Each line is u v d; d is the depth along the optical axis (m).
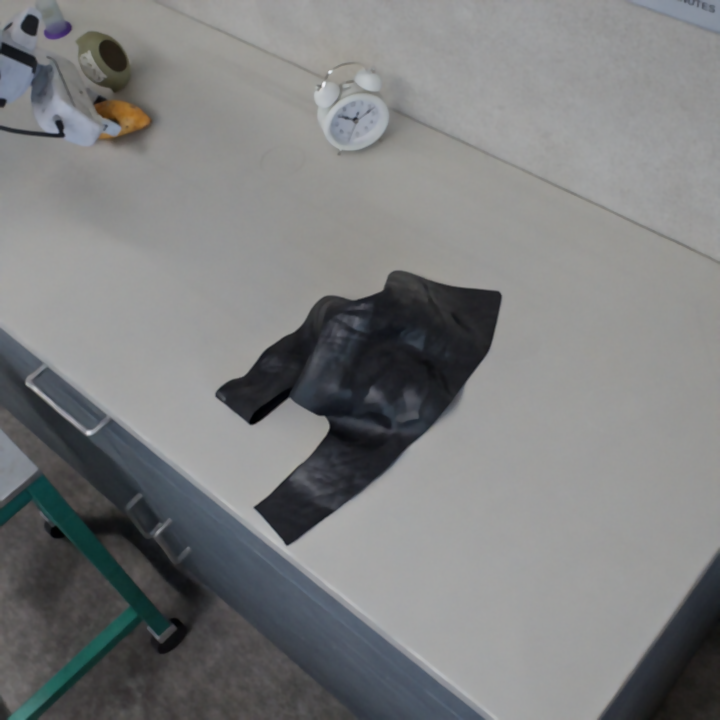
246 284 1.196
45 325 1.201
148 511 1.648
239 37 1.504
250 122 1.378
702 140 1.012
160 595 1.941
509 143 1.235
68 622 1.933
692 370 1.036
